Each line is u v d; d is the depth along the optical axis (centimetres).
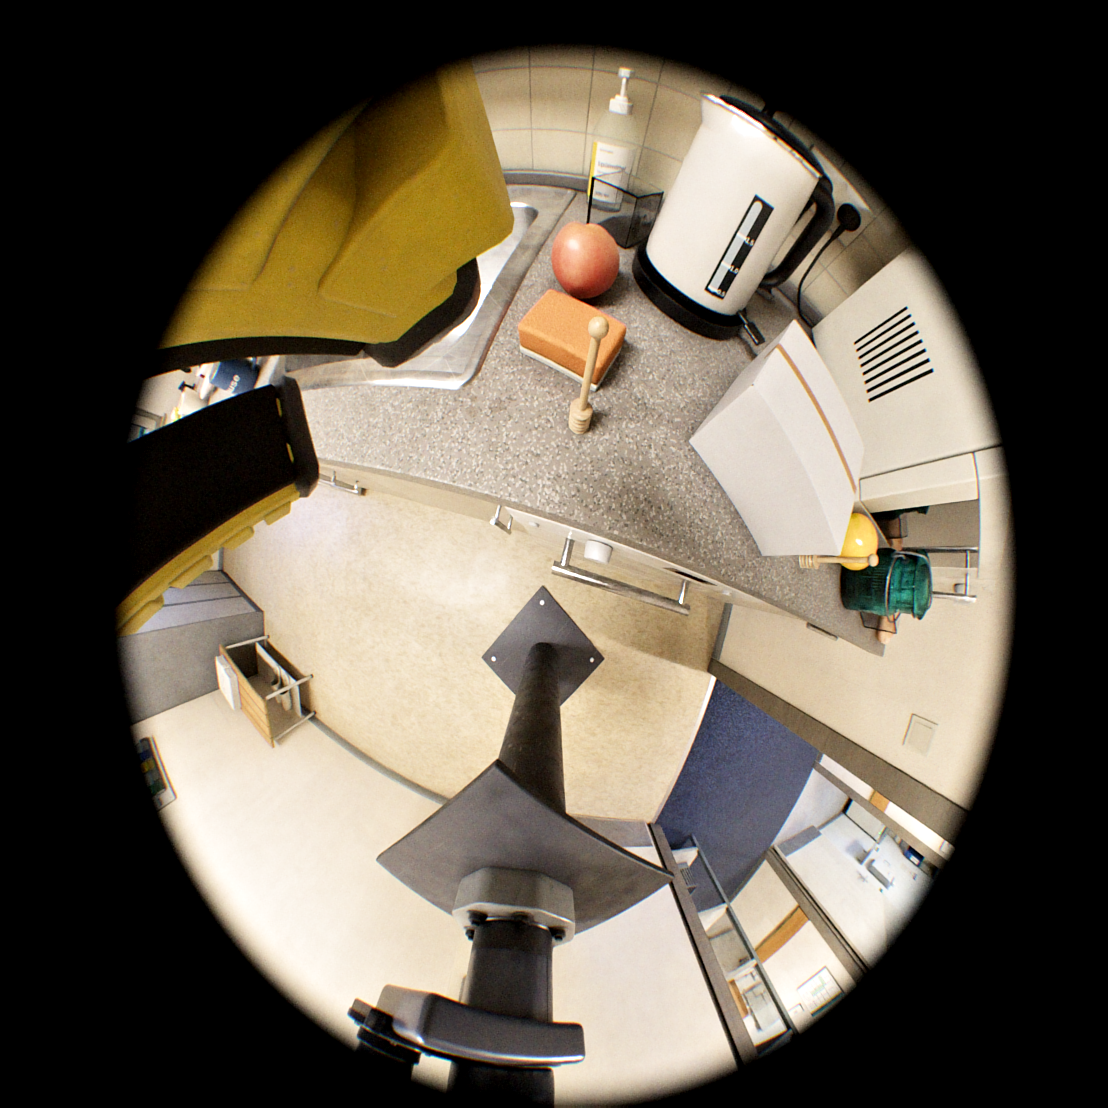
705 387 21.0
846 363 14.9
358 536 104.8
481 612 110.0
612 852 19.2
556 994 26.0
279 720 80.9
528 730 47.5
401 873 18.3
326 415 18.8
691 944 42.7
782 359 11.1
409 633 108.5
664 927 51.6
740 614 102.3
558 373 20.3
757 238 7.9
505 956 10.1
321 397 18.5
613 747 116.0
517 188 17.7
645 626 114.0
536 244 18.7
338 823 60.7
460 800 18.1
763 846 132.9
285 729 77.0
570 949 43.3
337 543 104.0
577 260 14.2
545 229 18.6
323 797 66.2
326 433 18.9
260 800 36.6
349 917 28.0
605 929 52.5
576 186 17.6
